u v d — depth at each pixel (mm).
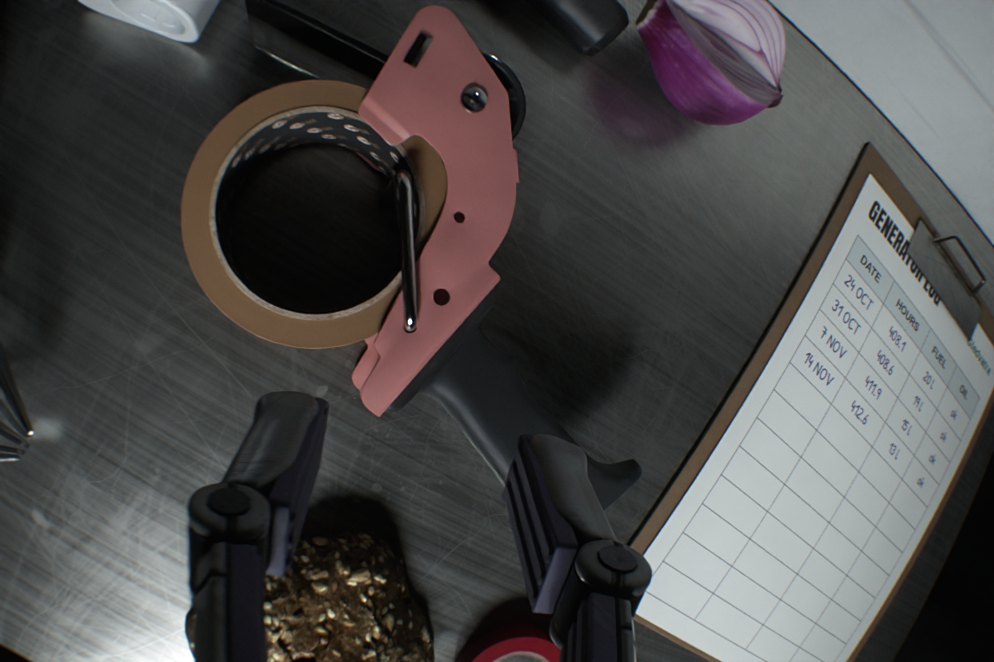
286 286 289
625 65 326
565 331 325
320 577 273
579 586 95
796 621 374
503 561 323
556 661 318
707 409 349
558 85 317
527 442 129
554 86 316
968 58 289
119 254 268
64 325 263
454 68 242
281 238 287
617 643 81
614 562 95
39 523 262
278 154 285
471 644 317
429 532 312
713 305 346
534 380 322
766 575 363
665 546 342
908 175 385
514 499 128
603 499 284
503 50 309
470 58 243
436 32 240
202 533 83
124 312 270
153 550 278
